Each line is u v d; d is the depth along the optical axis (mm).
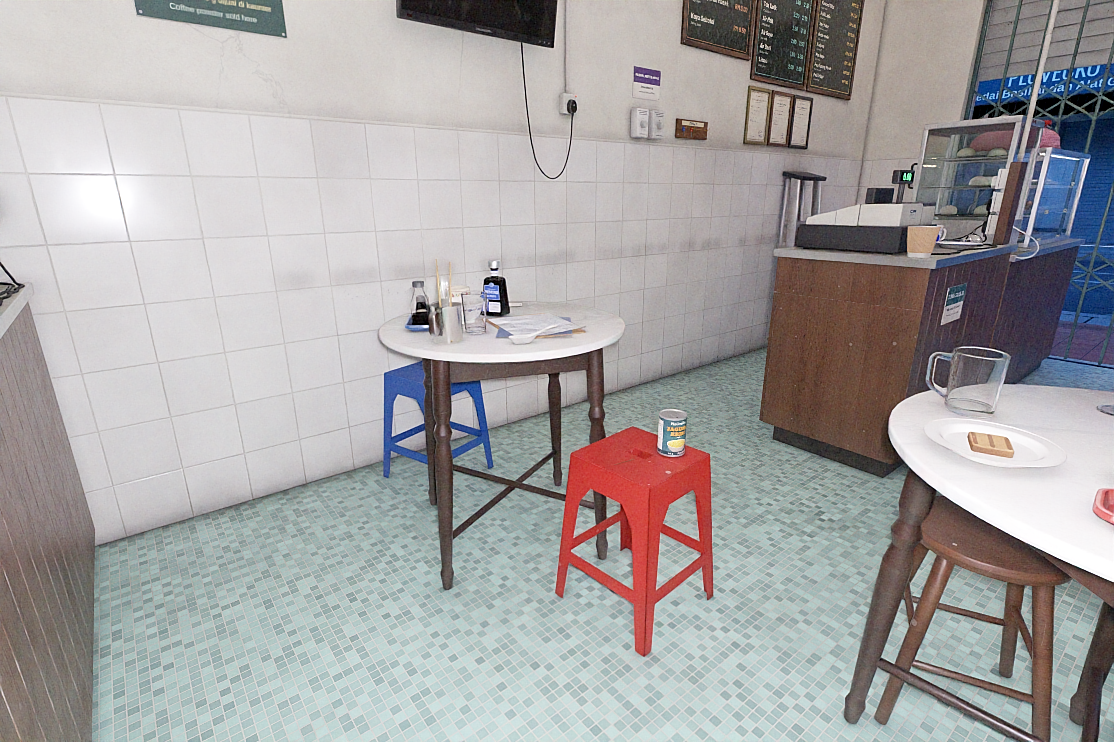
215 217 1868
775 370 2553
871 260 2129
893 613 1102
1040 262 2966
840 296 2258
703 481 1478
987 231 2556
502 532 1932
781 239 4007
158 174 1748
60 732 913
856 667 1184
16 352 1276
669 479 1361
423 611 1564
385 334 1583
